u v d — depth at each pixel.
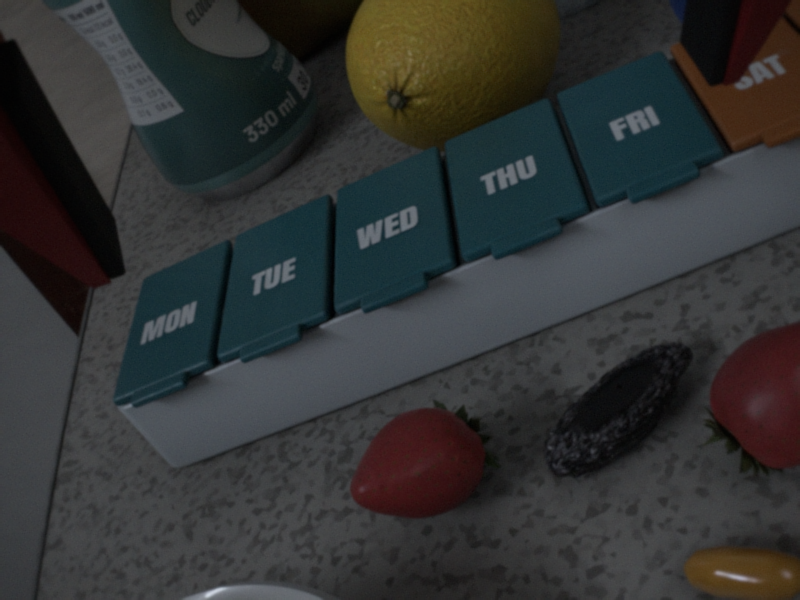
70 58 0.579
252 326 0.232
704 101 0.216
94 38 0.307
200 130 0.329
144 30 0.304
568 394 0.213
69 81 0.588
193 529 0.236
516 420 0.215
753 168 0.205
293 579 0.210
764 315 0.203
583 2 0.345
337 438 0.237
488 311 0.226
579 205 0.209
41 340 0.827
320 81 0.398
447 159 0.248
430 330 0.228
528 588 0.182
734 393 0.165
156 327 0.252
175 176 0.347
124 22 0.301
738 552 0.156
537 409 0.214
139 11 0.301
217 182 0.343
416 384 0.238
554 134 0.233
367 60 0.268
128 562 0.238
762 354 0.164
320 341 0.229
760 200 0.210
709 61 0.116
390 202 0.244
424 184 0.243
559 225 0.207
